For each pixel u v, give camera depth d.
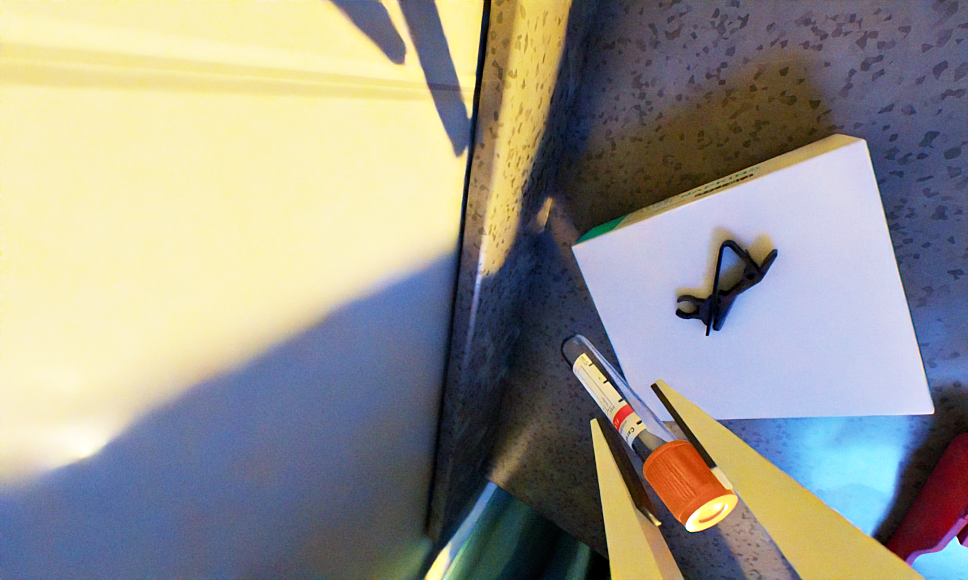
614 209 0.211
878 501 0.199
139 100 0.066
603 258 0.185
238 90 0.078
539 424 0.312
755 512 0.073
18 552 0.077
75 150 0.062
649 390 0.200
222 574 0.131
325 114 0.097
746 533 0.248
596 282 0.192
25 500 0.074
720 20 0.158
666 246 0.167
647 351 0.192
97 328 0.073
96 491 0.085
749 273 0.147
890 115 0.143
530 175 0.185
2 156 0.055
